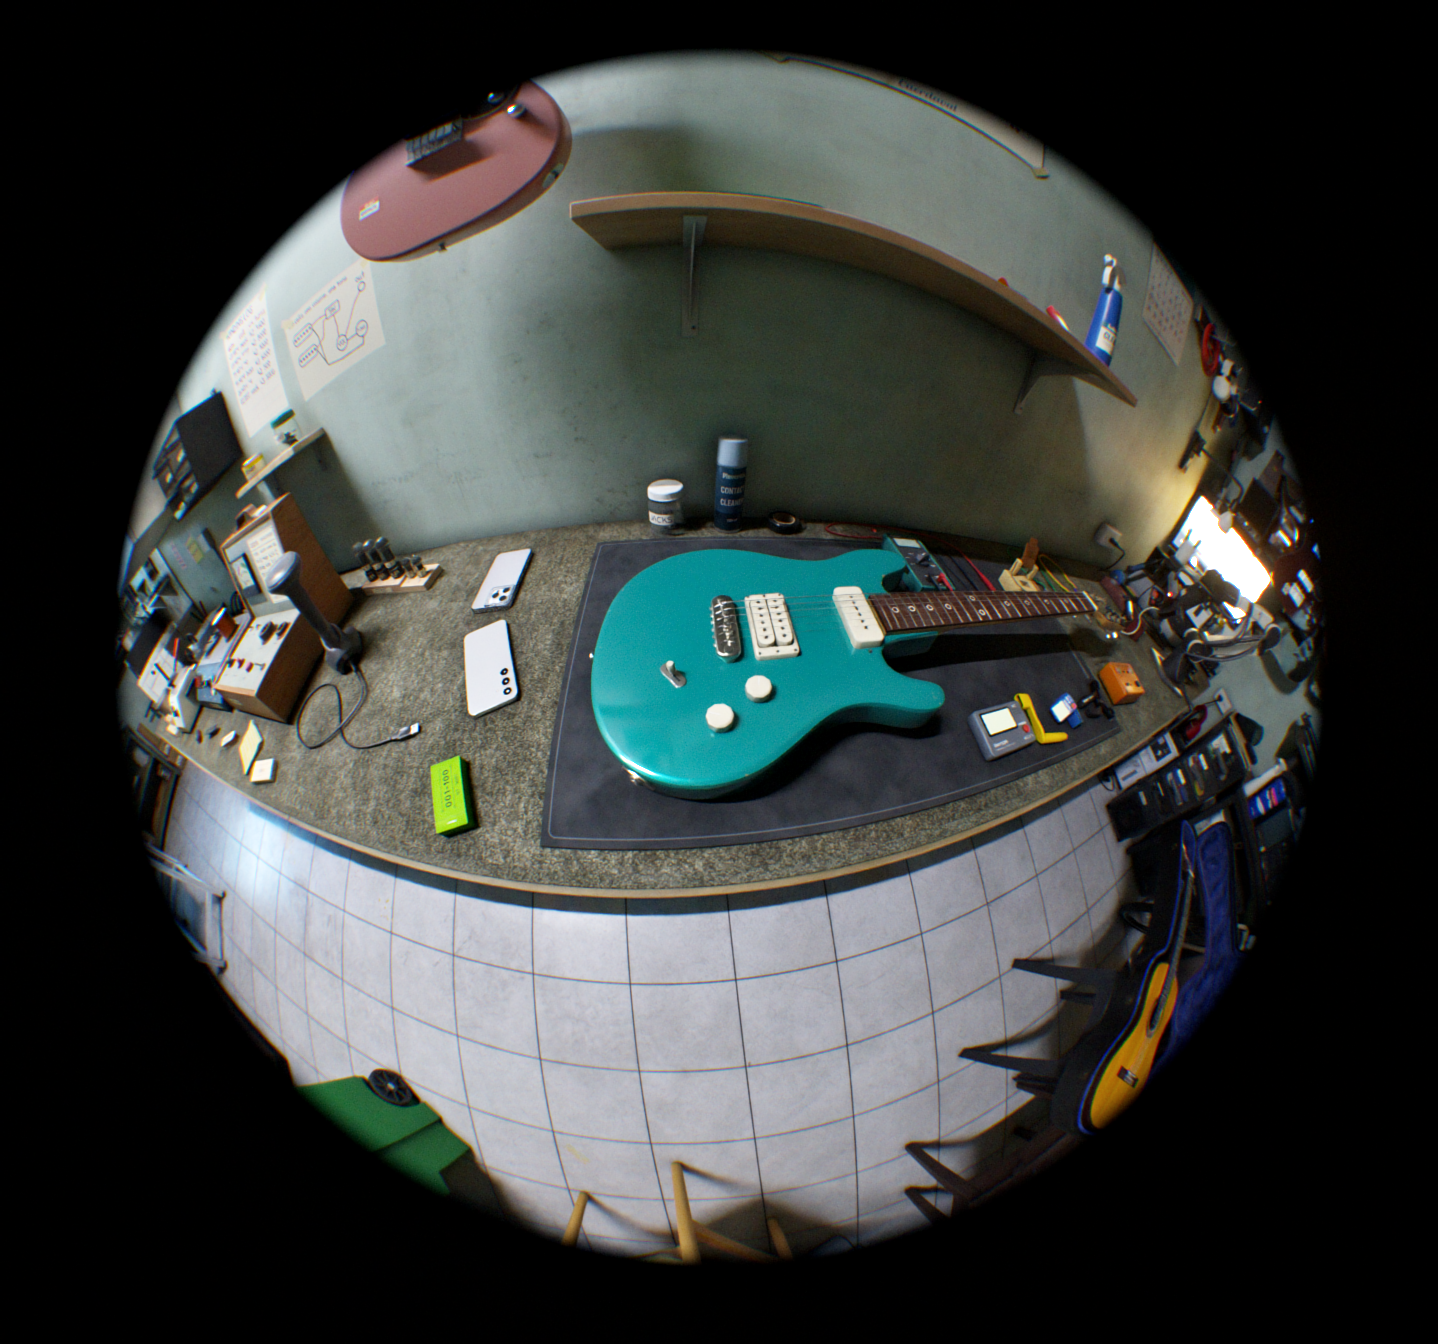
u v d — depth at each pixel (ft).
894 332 1.194
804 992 2.296
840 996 2.242
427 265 0.565
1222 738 1.299
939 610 1.221
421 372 1.027
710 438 1.704
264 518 0.725
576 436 1.585
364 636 1.385
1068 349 0.691
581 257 0.824
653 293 1.042
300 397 0.700
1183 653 1.273
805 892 2.955
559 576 1.697
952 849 3.146
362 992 1.348
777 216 0.509
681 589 1.389
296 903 1.613
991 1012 1.790
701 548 1.858
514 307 0.943
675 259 0.911
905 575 1.745
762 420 1.638
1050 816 3.240
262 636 0.917
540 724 1.181
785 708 1.036
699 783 0.907
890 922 2.701
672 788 0.929
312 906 1.728
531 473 1.702
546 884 0.854
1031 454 1.669
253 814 1.992
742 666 1.140
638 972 2.384
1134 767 3.023
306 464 1.052
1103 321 0.511
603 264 0.878
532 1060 1.561
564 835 0.938
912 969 2.339
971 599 1.259
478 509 1.798
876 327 1.185
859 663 1.126
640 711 1.050
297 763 0.859
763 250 0.890
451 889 2.570
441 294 0.735
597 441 1.632
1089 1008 1.259
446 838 0.869
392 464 1.369
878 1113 1.234
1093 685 1.352
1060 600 1.256
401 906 2.264
